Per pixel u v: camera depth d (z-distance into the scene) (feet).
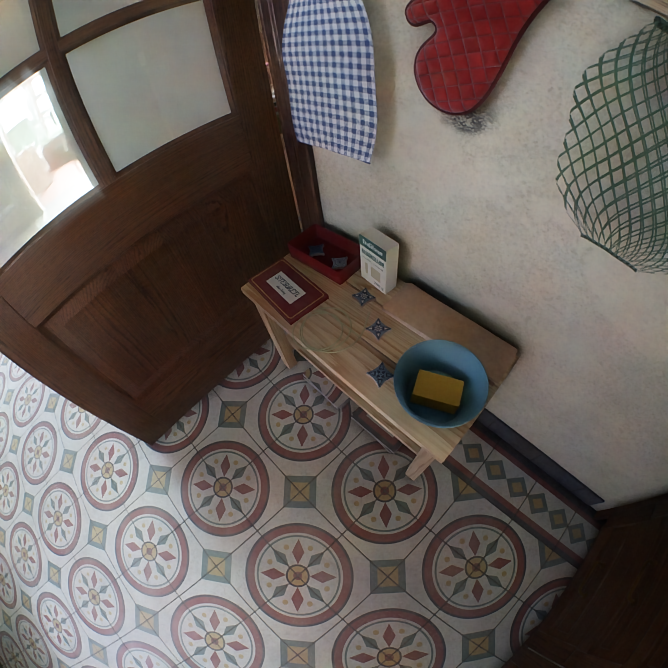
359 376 2.257
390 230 2.532
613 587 1.406
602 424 1.985
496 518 2.821
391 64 1.437
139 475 3.315
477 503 2.941
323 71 1.574
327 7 1.185
